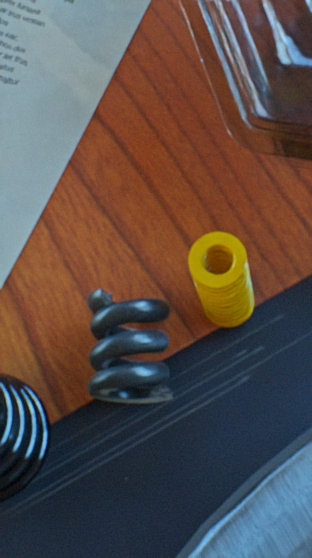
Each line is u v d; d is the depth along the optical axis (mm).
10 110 440
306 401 386
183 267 407
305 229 411
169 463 379
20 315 402
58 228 417
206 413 386
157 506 373
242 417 385
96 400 390
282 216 414
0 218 419
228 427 384
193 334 396
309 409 385
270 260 407
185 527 370
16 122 437
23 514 374
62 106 439
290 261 406
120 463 380
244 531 365
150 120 435
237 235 412
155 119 435
